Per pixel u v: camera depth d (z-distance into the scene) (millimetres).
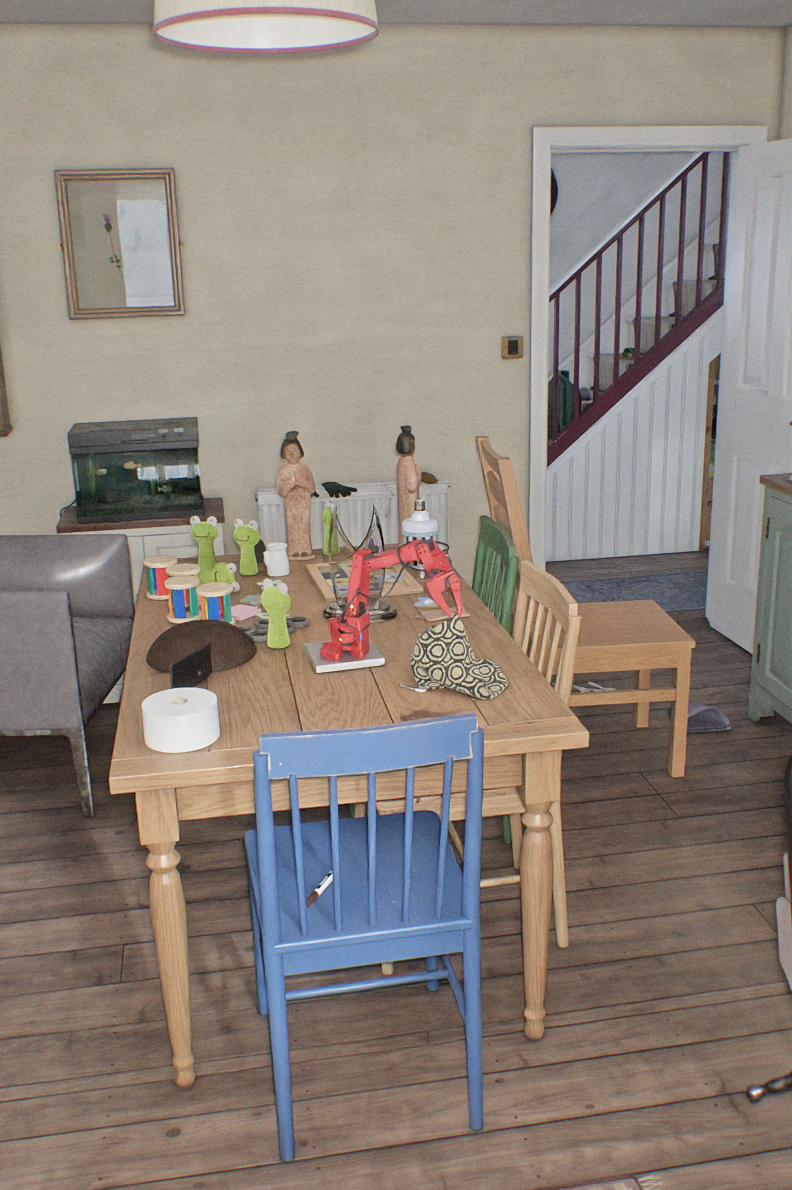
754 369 4408
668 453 5971
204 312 4224
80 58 3906
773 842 3186
